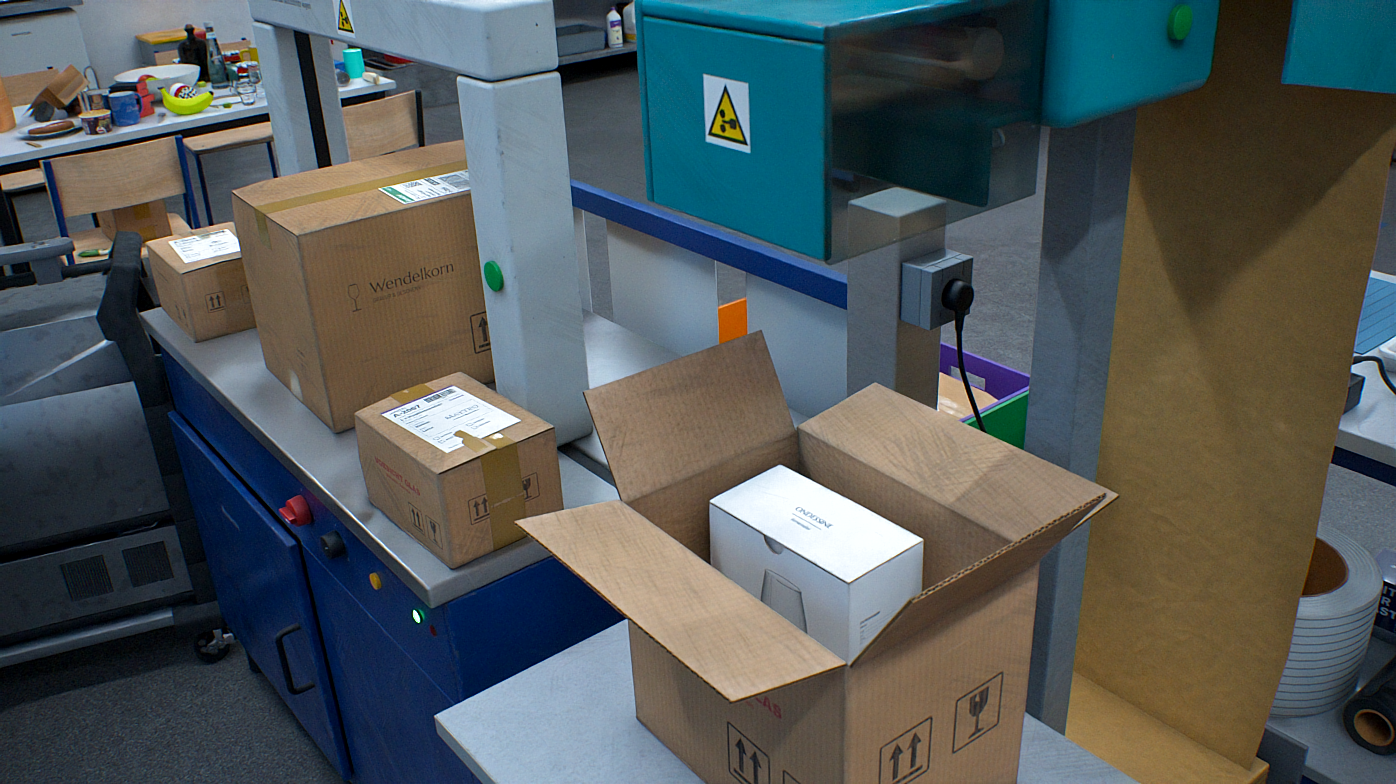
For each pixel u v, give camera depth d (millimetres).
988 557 874
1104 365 1260
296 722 2341
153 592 2434
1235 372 1424
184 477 2314
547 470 1429
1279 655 1490
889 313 1525
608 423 1152
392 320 1697
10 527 2270
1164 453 1539
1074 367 1231
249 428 1773
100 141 3732
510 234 1479
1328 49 997
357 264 1636
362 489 1559
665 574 1013
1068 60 901
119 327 2221
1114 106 949
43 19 5699
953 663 1002
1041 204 5046
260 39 1951
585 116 6849
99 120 3739
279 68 1934
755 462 1238
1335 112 1229
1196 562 1544
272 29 1907
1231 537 1494
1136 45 938
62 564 2338
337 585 1730
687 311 1983
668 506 1184
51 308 2251
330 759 2059
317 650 1911
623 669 1334
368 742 1879
